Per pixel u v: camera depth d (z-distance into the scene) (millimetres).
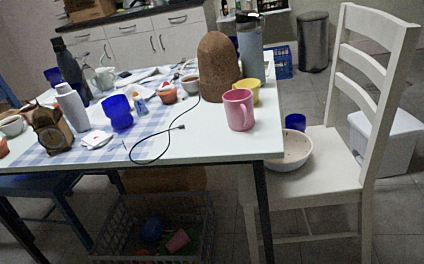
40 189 1239
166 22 2526
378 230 1238
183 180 1395
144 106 969
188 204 1489
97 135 884
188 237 1301
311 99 2363
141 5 2958
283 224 1366
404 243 1164
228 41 890
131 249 1413
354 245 1201
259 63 936
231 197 1590
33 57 3463
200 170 1613
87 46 2783
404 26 635
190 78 1076
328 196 926
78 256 1448
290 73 2902
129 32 2633
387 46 736
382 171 1462
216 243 1351
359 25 888
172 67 1389
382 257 1134
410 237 1181
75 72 1138
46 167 830
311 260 1184
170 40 2612
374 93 2241
